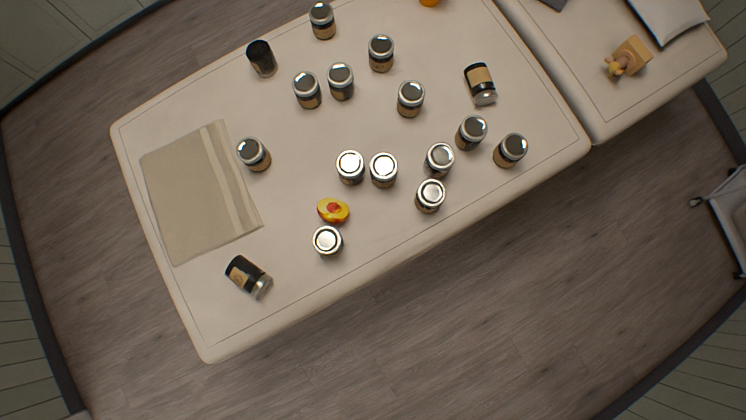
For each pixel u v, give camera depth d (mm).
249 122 967
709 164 1689
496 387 1516
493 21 1024
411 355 1545
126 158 957
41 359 1381
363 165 852
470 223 943
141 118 977
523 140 862
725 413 975
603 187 1668
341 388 1520
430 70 990
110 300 1581
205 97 982
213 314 884
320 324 1569
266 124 966
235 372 1530
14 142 1727
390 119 967
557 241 1625
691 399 1158
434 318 1572
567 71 996
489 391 1513
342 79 889
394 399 1511
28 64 1552
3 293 1342
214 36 1814
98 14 1590
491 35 1014
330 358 1543
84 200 1666
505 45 1009
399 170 943
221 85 988
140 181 944
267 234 915
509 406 1500
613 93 983
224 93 983
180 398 1505
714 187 1666
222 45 1804
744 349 1176
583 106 985
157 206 919
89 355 1532
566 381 1514
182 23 1834
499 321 1567
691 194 1660
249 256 906
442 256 1617
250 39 1807
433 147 858
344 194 932
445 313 1575
